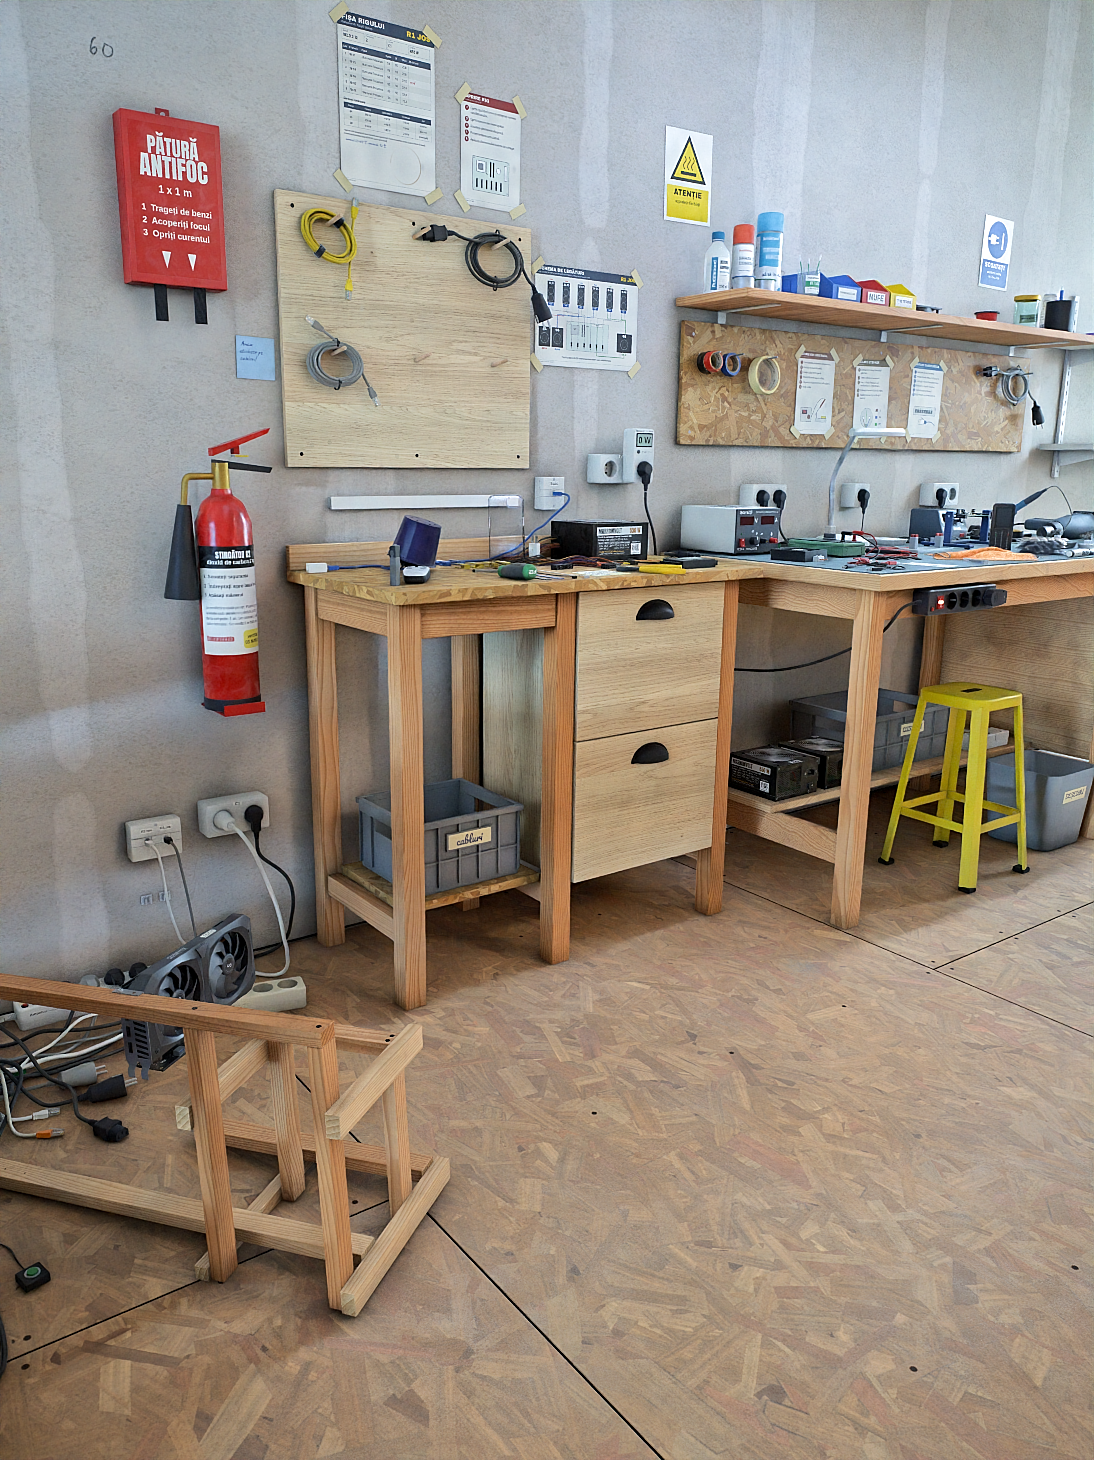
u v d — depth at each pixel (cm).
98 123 187.7
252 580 208.7
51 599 198.2
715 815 252.1
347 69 210.5
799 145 282.0
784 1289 141.7
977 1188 161.9
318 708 226.0
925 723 303.7
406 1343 132.3
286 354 213.0
